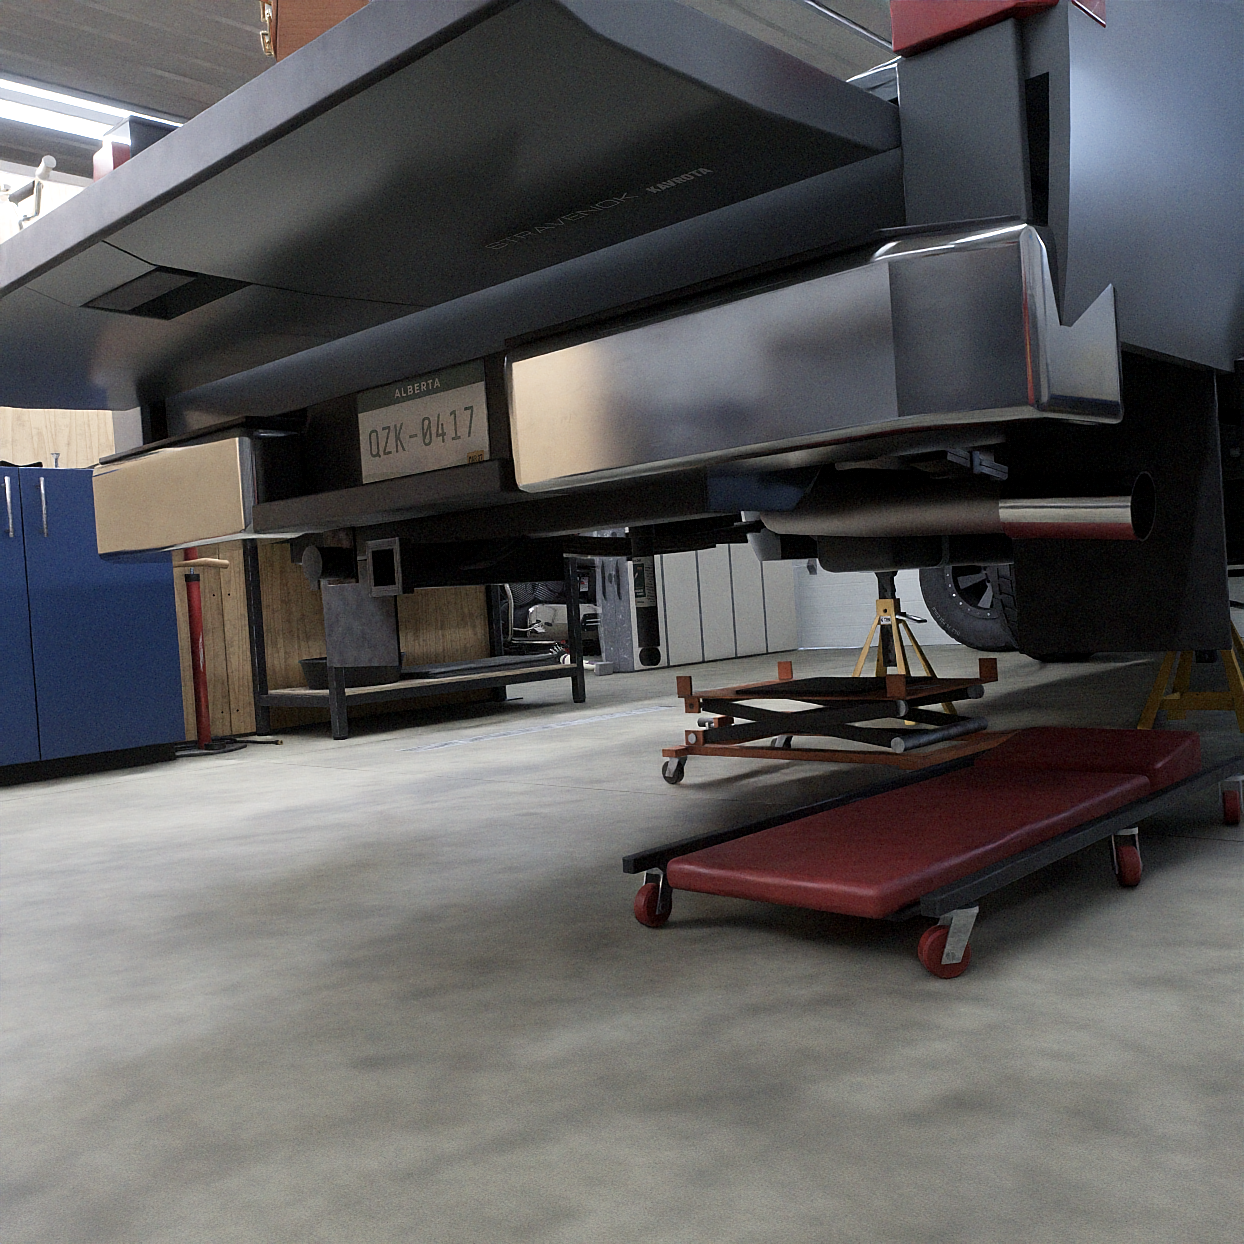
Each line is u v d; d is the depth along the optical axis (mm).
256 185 1189
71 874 2107
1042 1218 777
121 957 1548
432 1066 1106
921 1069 1025
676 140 1110
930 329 1129
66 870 2146
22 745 3430
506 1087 1047
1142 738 1985
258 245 1347
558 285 1631
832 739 3229
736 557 7324
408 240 1355
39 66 5967
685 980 1303
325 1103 1039
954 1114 935
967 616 6376
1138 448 1537
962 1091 976
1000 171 1151
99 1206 880
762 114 1063
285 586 4569
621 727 3884
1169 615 1524
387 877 1911
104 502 2284
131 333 1700
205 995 1365
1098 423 1194
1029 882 1614
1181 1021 1092
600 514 1658
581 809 2412
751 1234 781
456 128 1059
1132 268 1247
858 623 7603
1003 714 3530
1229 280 1469
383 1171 905
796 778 2617
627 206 1298
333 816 2531
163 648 3743
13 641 3423
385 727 4432
